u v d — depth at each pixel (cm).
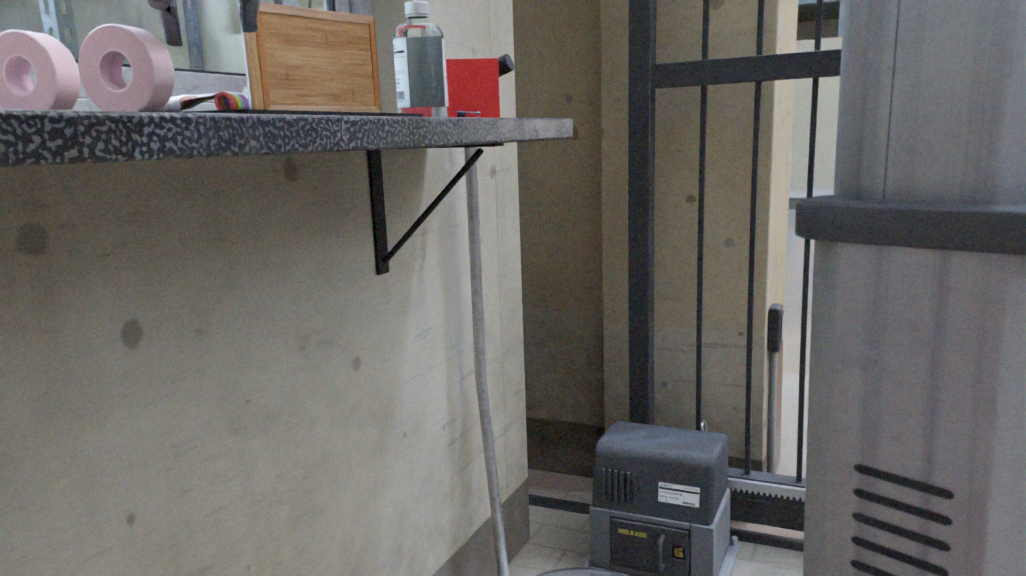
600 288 218.3
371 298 129.6
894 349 33.6
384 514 136.8
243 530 106.1
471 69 128.4
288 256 111.0
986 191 31.5
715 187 191.4
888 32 33.2
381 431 134.4
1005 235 29.8
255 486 107.7
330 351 120.6
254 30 71.4
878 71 33.8
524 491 192.9
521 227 224.0
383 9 138.7
